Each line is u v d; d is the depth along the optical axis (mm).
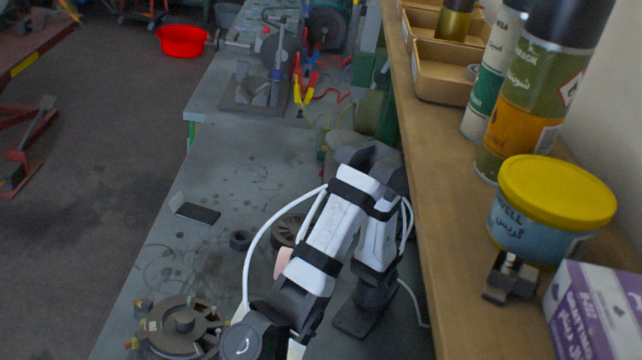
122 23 4474
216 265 1128
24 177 2632
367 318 1056
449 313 394
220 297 1057
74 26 3121
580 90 648
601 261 472
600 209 430
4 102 3142
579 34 454
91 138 3037
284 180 1420
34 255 2254
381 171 742
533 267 451
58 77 3576
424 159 573
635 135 528
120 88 3576
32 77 3524
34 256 2249
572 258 444
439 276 425
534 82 484
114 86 3587
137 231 2465
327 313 1064
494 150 534
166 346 718
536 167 472
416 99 698
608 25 607
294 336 742
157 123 3276
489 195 533
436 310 396
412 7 934
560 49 463
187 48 4061
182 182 1348
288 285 769
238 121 1644
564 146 648
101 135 3077
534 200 427
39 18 3064
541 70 476
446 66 805
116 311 993
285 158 1510
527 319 400
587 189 453
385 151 817
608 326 342
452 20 835
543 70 476
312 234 765
